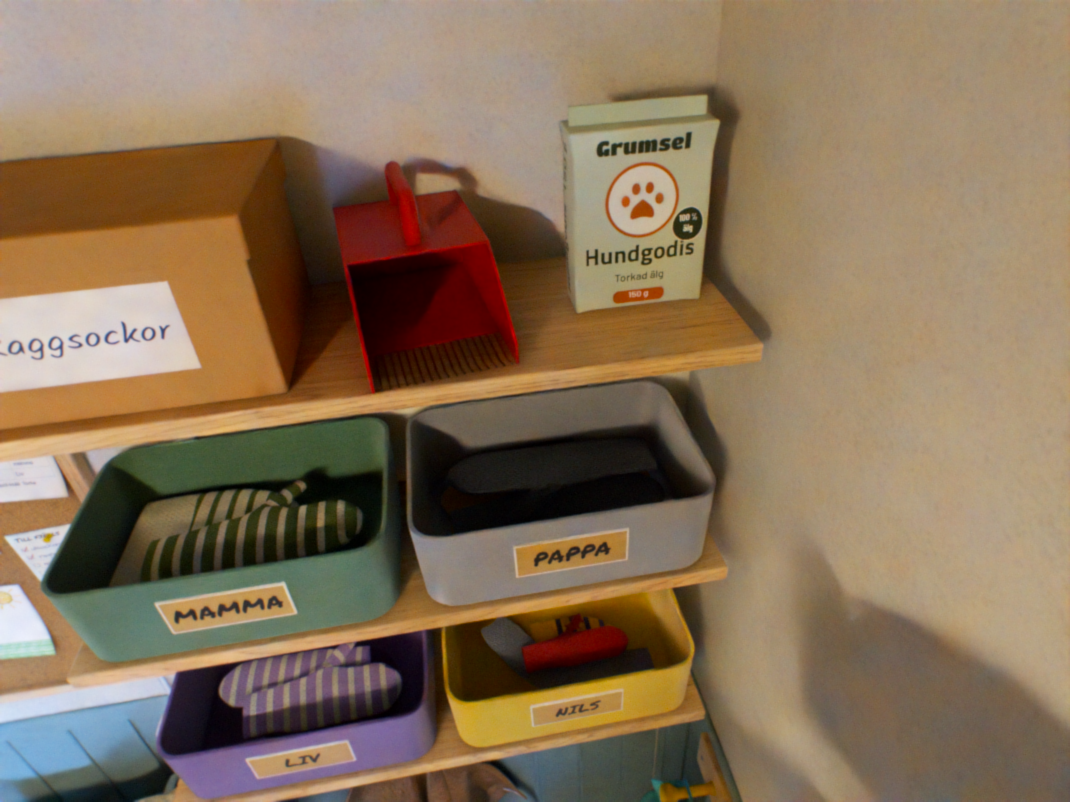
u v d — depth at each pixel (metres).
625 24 0.688
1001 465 0.406
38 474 0.841
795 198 0.601
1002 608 0.421
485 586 0.760
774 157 0.628
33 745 1.159
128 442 0.575
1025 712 0.414
